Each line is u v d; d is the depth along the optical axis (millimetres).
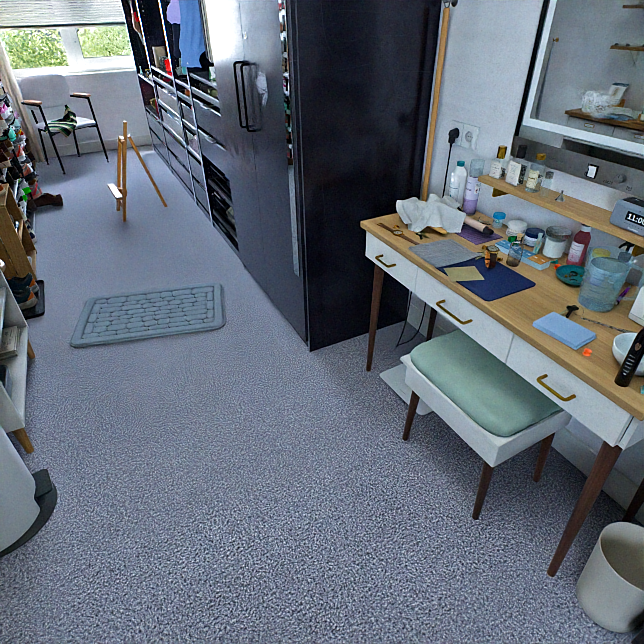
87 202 4016
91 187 4342
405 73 1725
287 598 1332
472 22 1568
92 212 3822
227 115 2334
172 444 1803
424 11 1636
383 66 1671
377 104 1738
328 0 1473
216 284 2781
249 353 2259
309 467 1703
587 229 1324
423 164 2003
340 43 1559
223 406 1967
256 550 1450
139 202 3993
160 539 1485
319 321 2179
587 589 1255
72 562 1429
